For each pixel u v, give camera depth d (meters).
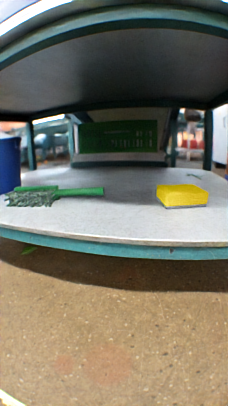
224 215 0.296
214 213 0.308
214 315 0.278
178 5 0.096
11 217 0.315
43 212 0.339
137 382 0.163
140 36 0.209
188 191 0.333
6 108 0.572
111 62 0.336
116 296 0.368
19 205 0.374
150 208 0.345
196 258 0.240
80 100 0.715
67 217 0.314
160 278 0.418
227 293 0.328
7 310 0.287
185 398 0.113
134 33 0.199
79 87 0.523
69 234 0.260
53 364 0.187
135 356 0.217
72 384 0.153
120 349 0.233
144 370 0.186
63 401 0.113
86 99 0.709
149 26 0.139
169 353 0.215
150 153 0.921
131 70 0.393
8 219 0.305
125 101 0.752
